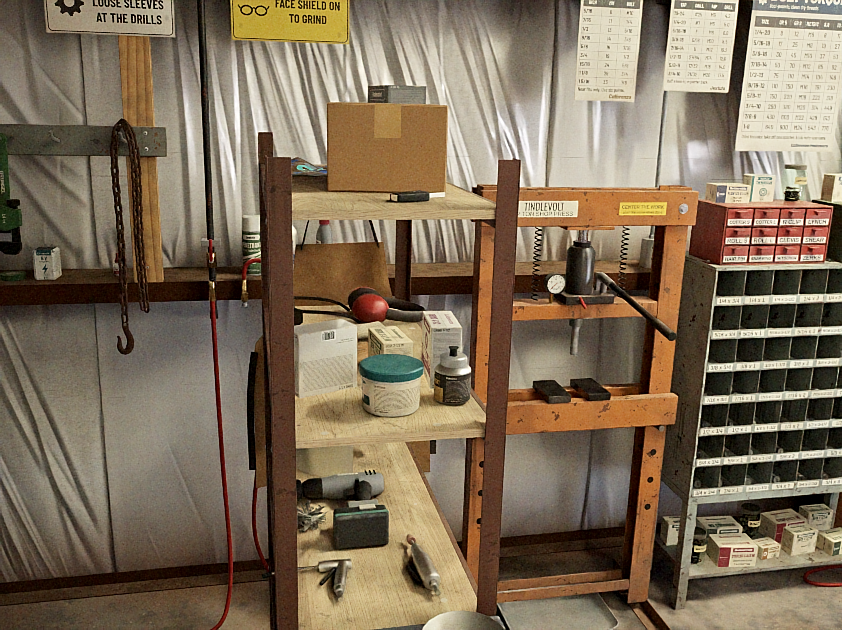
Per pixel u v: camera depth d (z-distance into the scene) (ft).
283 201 3.986
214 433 9.710
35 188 8.611
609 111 9.727
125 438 9.519
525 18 9.273
